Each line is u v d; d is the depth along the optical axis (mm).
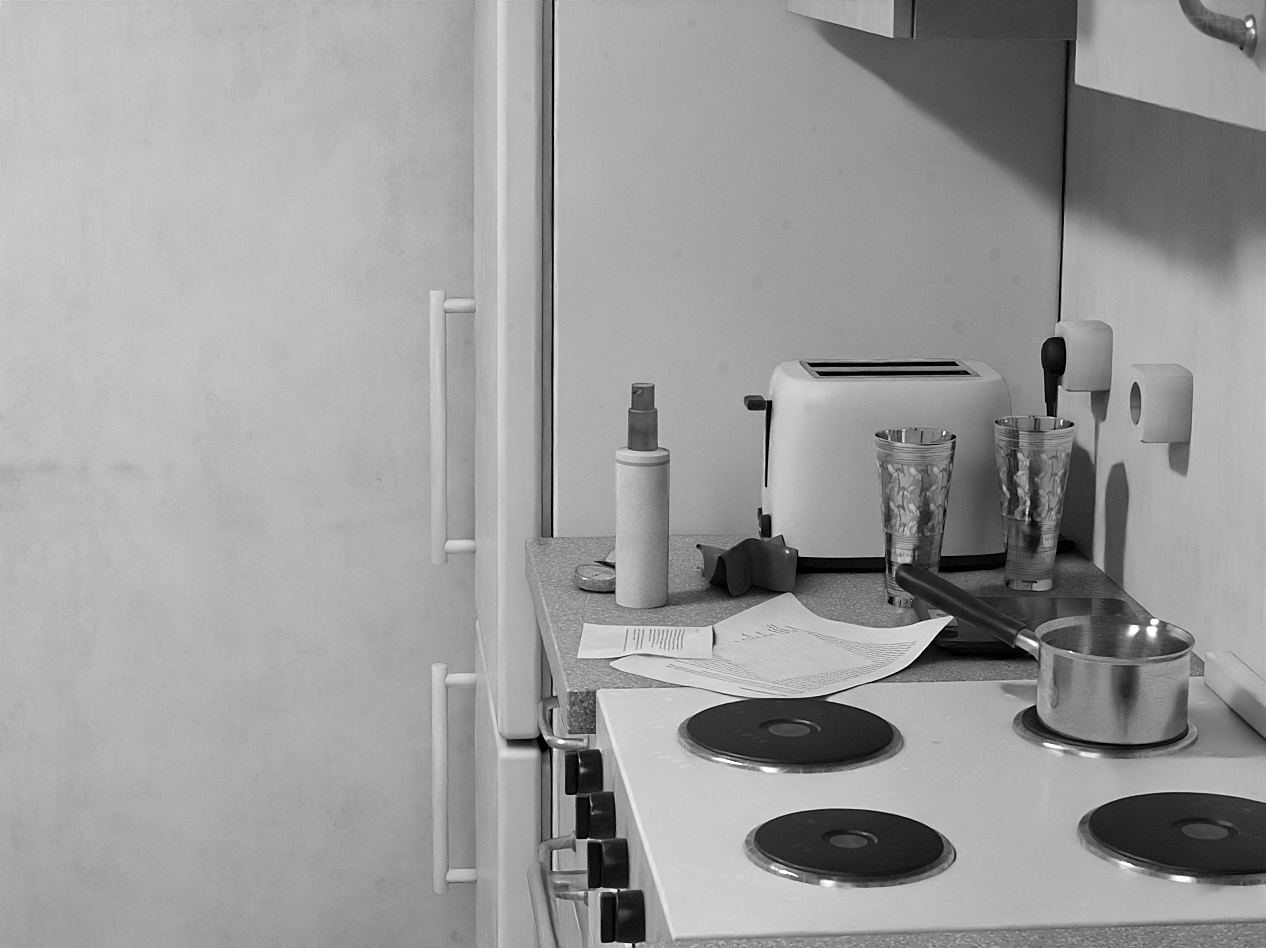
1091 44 1743
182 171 3662
